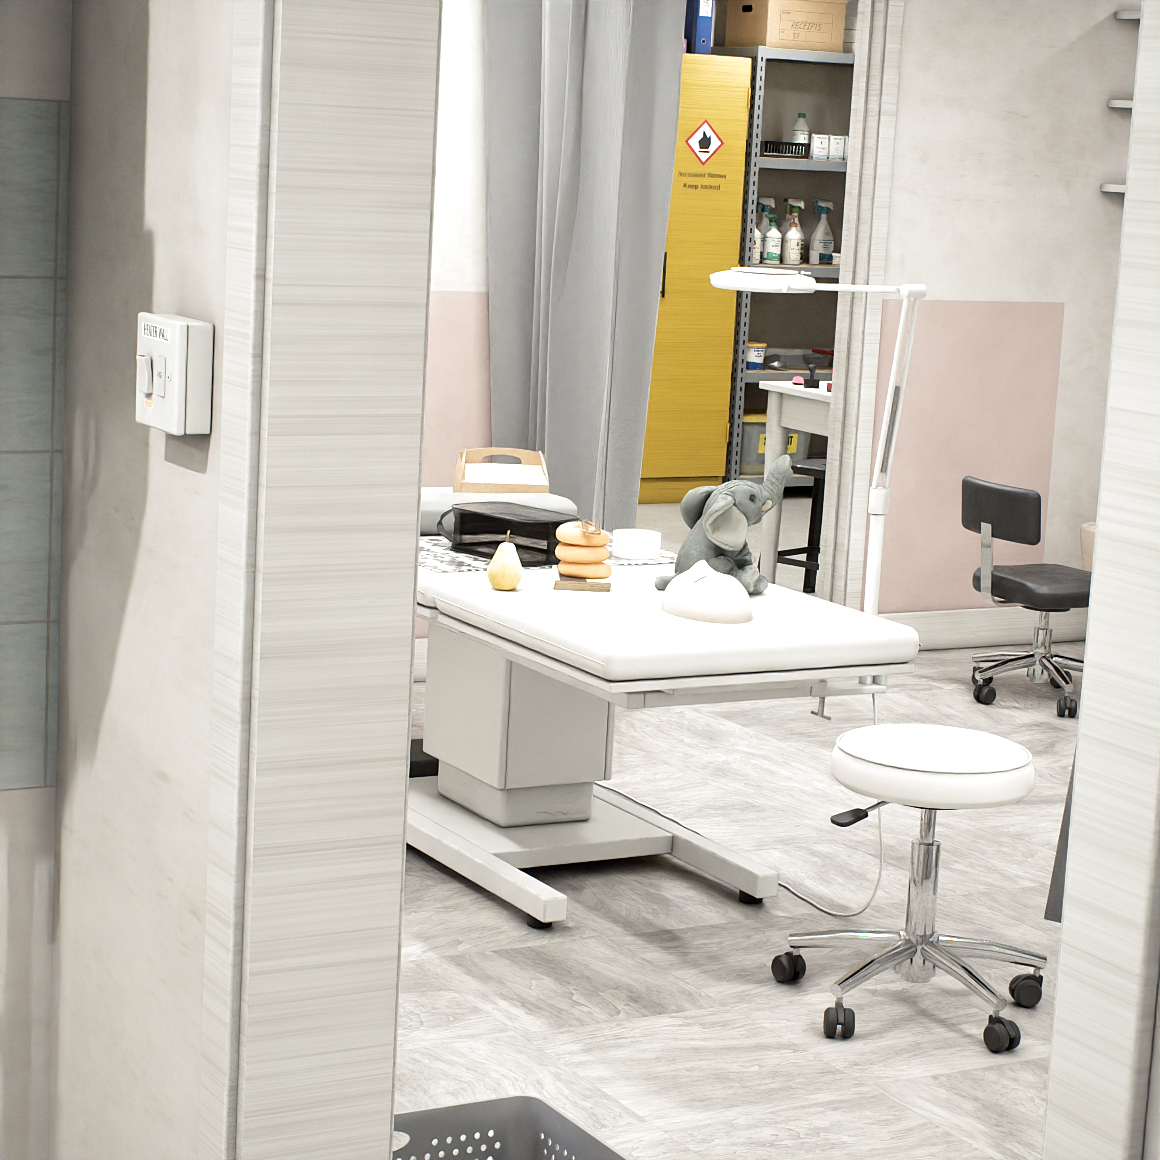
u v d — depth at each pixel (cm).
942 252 783.8
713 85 1065.6
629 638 469.6
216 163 200.0
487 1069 430.3
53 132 227.4
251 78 190.6
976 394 799.0
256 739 197.0
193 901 209.7
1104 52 800.6
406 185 195.2
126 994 223.8
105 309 222.1
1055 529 823.3
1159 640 110.4
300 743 198.8
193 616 207.5
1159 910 112.1
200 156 202.7
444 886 531.1
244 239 192.8
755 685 487.5
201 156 202.5
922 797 449.6
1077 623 832.2
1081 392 819.0
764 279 532.8
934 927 470.4
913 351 784.7
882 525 511.3
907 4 762.6
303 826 200.1
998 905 539.1
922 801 449.8
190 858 209.9
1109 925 113.8
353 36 191.1
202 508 205.0
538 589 513.8
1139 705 111.6
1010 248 795.9
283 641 196.7
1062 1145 117.0
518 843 539.3
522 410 711.2
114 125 218.6
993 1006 452.0
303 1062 203.6
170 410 201.6
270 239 191.2
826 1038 453.9
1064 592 719.0
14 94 225.3
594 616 488.8
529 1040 444.9
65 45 226.7
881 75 762.1
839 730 690.3
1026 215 796.7
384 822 203.5
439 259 703.3
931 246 781.5
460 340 710.4
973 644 813.1
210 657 204.7
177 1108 214.4
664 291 1065.8
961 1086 434.4
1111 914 113.7
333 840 201.6
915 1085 433.7
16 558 232.3
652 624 484.1
